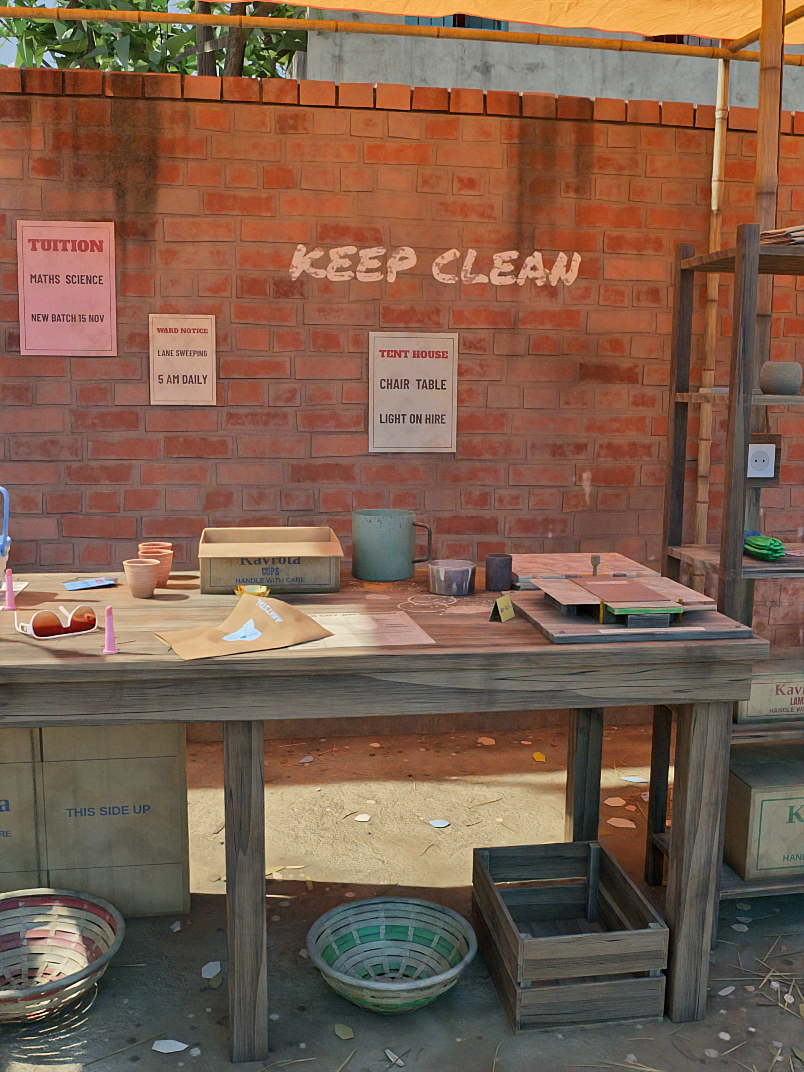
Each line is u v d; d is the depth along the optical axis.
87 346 3.275
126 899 2.351
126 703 1.697
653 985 1.973
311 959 1.992
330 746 3.503
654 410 3.602
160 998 2.047
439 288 3.425
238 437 3.394
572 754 2.598
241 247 3.309
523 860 2.319
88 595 2.173
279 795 3.084
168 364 3.322
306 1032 1.947
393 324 3.418
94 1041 1.904
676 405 2.370
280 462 3.430
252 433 3.402
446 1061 1.867
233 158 3.264
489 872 2.310
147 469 3.363
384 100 3.309
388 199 3.358
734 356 2.072
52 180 3.192
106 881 2.337
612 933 1.943
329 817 2.932
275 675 1.720
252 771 1.776
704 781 1.914
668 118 3.460
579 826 2.602
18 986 2.069
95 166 3.204
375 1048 1.902
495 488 3.556
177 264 3.286
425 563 3.556
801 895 2.493
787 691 2.253
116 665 1.675
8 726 1.673
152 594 2.165
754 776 2.304
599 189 3.459
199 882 2.535
